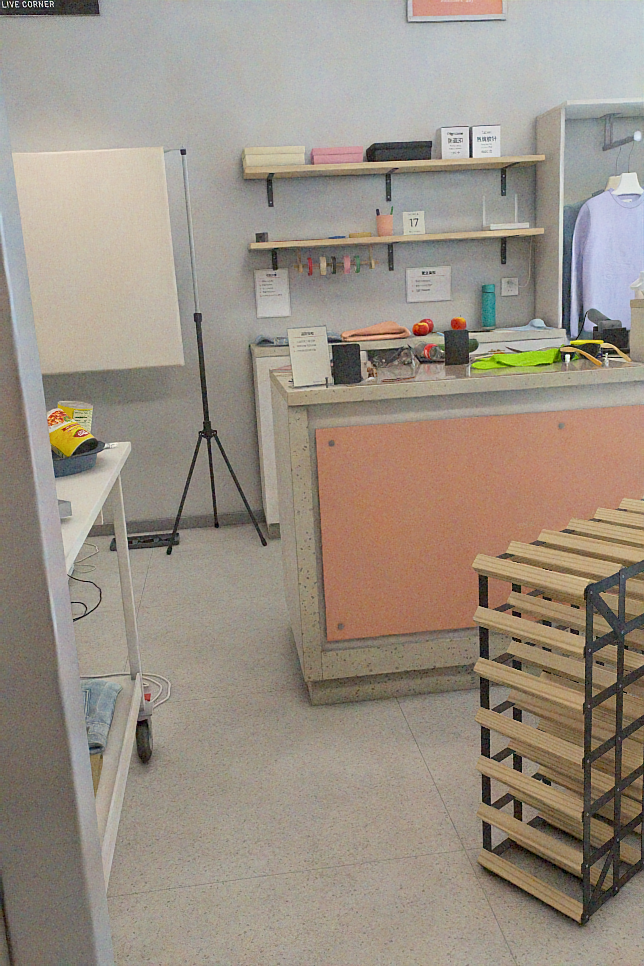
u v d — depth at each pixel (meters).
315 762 2.123
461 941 1.531
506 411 2.278
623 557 1.562
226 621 3.057
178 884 1.717
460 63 3.977
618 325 2.637
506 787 1.977
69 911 0.140
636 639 1.694
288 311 4.119
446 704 2.375
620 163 4.168
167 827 1.900
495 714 1.614
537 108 4.063
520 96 4.042
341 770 2.082
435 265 4.164
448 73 3.980
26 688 0.131
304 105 3.932
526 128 4.077
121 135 3.865
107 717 1.869
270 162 3.775
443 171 4.072
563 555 1.551
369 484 2.263
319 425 2.223
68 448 1.707
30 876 0.138
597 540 1.615
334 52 3.899
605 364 2.282
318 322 4.154
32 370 0.127
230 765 2.131
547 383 2.236
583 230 3.956
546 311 4.121
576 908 1.550
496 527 2.335
